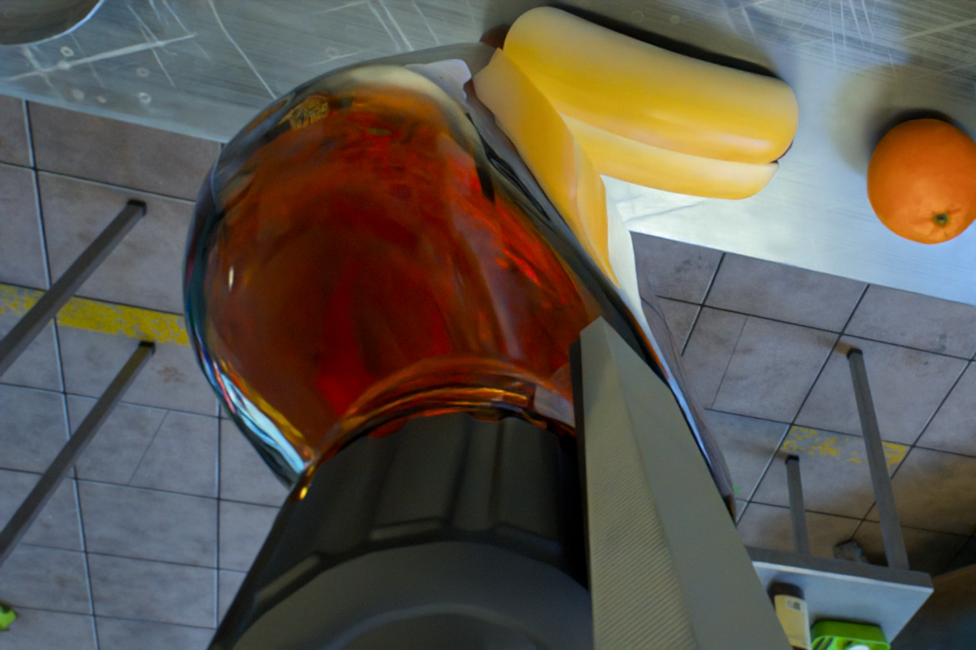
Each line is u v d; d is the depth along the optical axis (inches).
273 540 2.50
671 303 64.79
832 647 54.26
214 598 83.87
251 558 80.45
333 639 2.11
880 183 14.85
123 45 14.30
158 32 14.19
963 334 67.87
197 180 56.96
